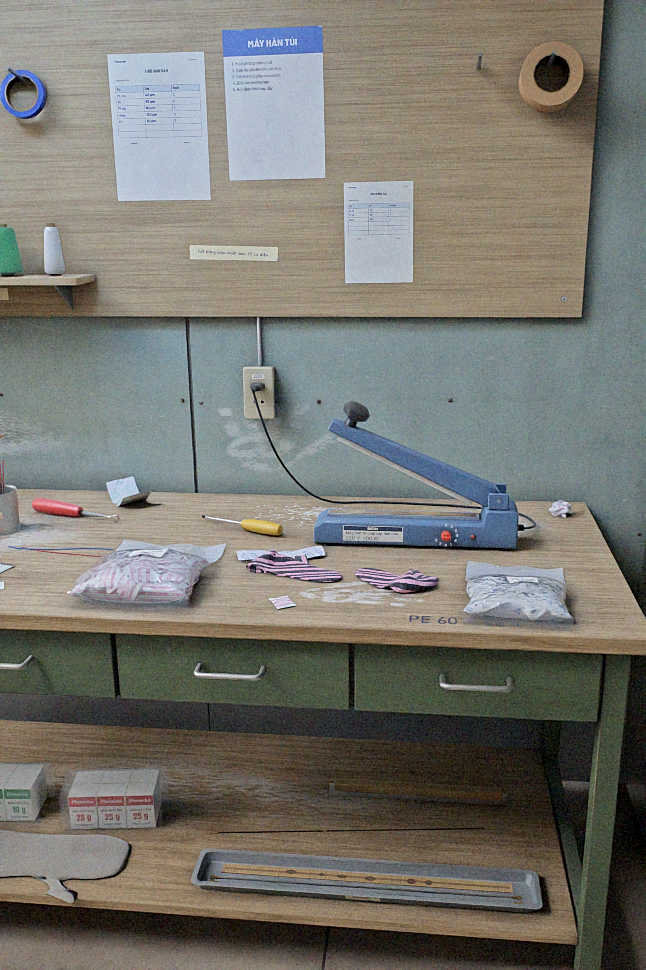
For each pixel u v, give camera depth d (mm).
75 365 2145
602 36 1820
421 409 2083
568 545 1832
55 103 1962
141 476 2209
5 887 1813
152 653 1568
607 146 1878
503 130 1878
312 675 1546
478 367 2041
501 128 1878
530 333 2006
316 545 1848
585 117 1854
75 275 2021
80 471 2223
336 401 2100
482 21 1824
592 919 1637
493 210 1926
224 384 2118
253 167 1955
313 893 1771
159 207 2002
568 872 1836
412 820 1996
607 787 1555
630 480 2077
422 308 2003
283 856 1858
